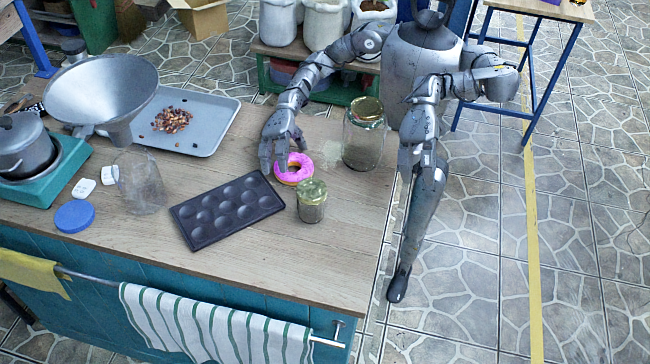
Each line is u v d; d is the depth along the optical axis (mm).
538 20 2744
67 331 1707
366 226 1132
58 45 2913
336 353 1202
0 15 1272
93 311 1461
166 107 1392
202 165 1244
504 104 2800
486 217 2231
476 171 2427
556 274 2034
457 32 2369
